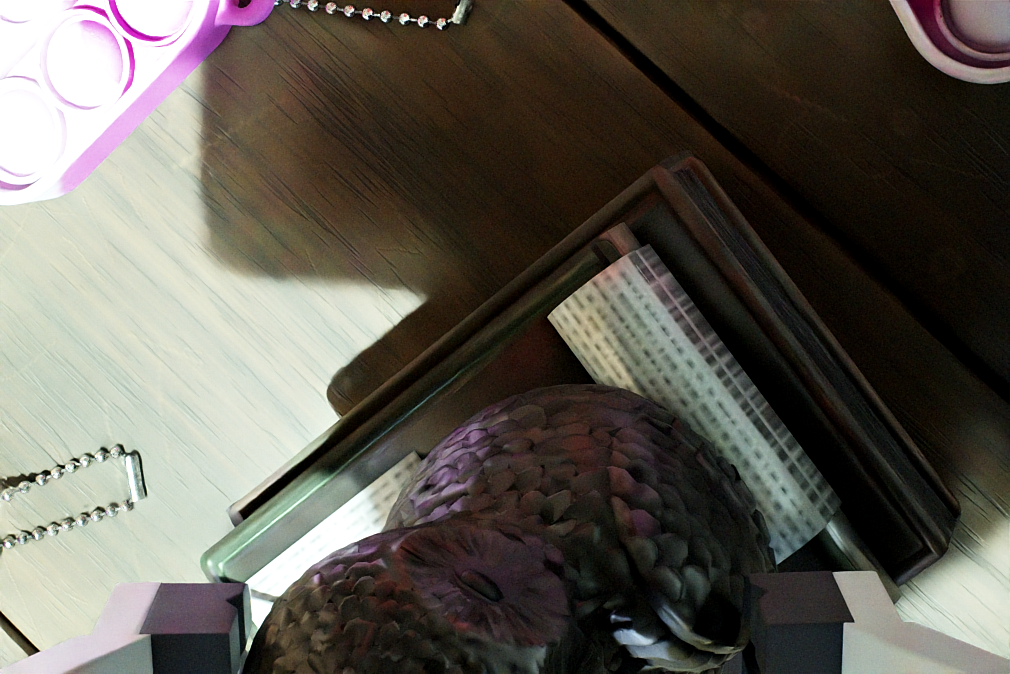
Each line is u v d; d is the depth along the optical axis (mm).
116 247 341
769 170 306
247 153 330
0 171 336
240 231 333
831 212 302
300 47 324
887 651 192
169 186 336
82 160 330
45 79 330
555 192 315
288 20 324
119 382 345
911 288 300
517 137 315
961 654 188
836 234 309
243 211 332
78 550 353
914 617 308
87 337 345
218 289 336
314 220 328
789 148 302
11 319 350
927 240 298
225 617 201
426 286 324
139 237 339
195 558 346
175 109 333
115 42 326
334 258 328
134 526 349
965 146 294
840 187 300
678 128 307
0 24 330
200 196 334
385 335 328
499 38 313
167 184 336
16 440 353
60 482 352
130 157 337
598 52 309
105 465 349
